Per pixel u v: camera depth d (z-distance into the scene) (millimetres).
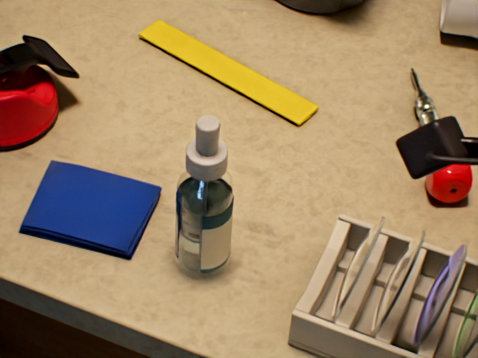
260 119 744
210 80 770
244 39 806
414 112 758
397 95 770
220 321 620
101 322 624
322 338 594
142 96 754
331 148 727
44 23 806
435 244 671
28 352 690
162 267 646
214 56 782
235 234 668
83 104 745
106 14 818
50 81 729
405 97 769
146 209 667
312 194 696
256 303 631
